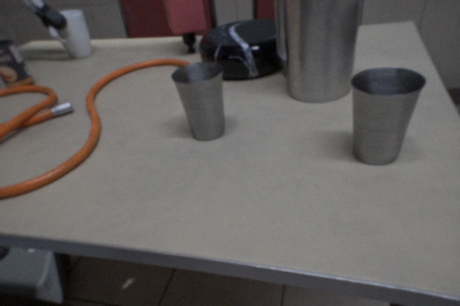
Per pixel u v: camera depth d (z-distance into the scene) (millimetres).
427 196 367
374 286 297
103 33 2130
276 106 572
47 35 2243
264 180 421
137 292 1184
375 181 395
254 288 1137
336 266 312
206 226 371
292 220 362
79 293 1215
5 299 677
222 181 430
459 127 458
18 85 762
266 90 626
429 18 1657
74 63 887
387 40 738
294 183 409
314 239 339
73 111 654
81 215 413
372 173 407
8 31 2248
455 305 284
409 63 634
